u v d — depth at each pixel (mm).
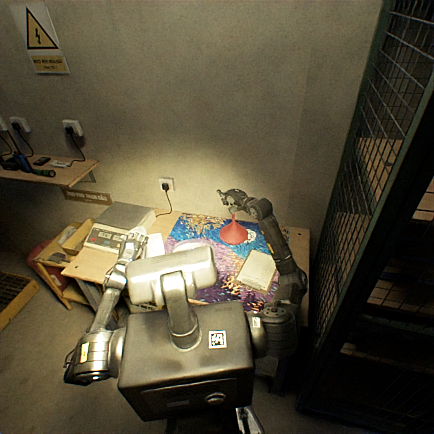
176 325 518
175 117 1331
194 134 1362
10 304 2048
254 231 1536
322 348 1077
